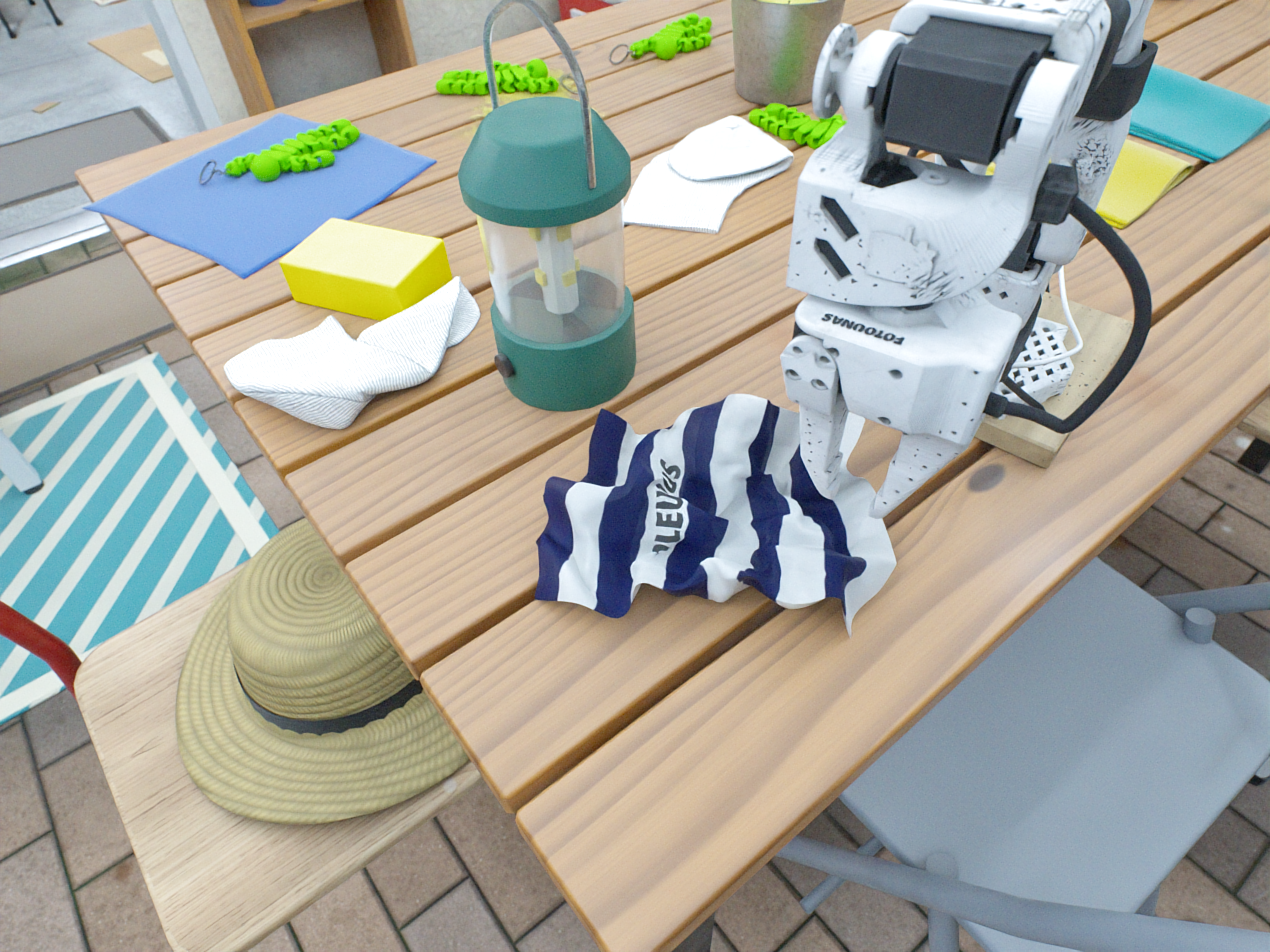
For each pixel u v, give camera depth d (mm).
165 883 599
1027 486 454
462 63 902
